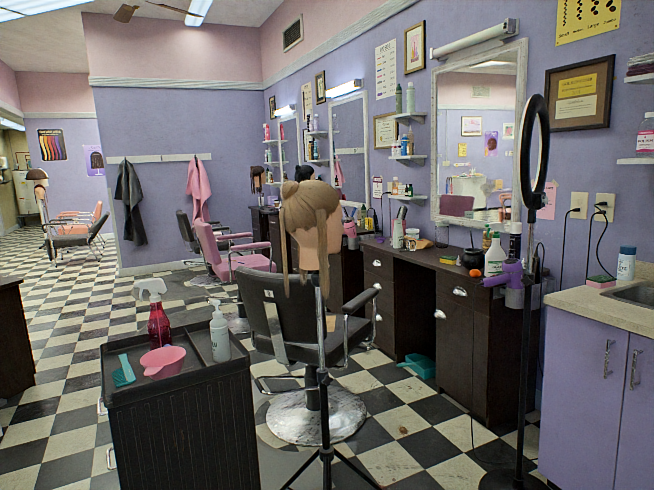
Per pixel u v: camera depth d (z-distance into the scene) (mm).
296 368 2929
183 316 4013
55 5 4566
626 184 1787
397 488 1831
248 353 1284
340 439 2146
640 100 1699
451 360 2356
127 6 3508
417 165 3059
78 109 8230
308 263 1279
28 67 7517
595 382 1483
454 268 2256
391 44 3156
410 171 3144
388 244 2950
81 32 5749
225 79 5812
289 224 1232
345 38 3717
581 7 1861
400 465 1966
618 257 1855
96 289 5096
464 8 2473
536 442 2077
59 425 2400
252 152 6135
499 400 2189
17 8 4599
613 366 1417
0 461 2122
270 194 6354
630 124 1744
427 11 2760
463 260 2197
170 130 5617
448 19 2600
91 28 5062
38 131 8011
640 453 1372
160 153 5610
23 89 7812
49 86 7973
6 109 6726
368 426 2261
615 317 1369
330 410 2341
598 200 1898
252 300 2037
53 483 1955
